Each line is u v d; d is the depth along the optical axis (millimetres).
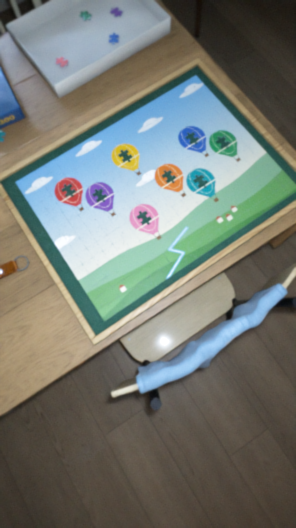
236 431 1240
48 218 677
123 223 668
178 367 535
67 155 715
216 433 1240
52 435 1258
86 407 1280
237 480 1197
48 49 802
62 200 687
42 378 602
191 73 764
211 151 705
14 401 593
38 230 673
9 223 686
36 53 800
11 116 731
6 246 672
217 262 648
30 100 767
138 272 640
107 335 604
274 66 1680
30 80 782
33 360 611
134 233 662
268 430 1237
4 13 1840
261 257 1415
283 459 1210
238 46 1722
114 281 637
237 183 683
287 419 1244
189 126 724
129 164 704
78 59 790
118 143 718
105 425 1261
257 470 1203
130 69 781
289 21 1754
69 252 656
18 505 1201
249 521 1163
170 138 717
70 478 1218
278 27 1746
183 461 1219
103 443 1245
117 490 1202
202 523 1166
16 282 652
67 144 725
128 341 905
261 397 1268
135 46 775
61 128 743
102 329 615
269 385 1278
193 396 1278
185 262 642
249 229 658
